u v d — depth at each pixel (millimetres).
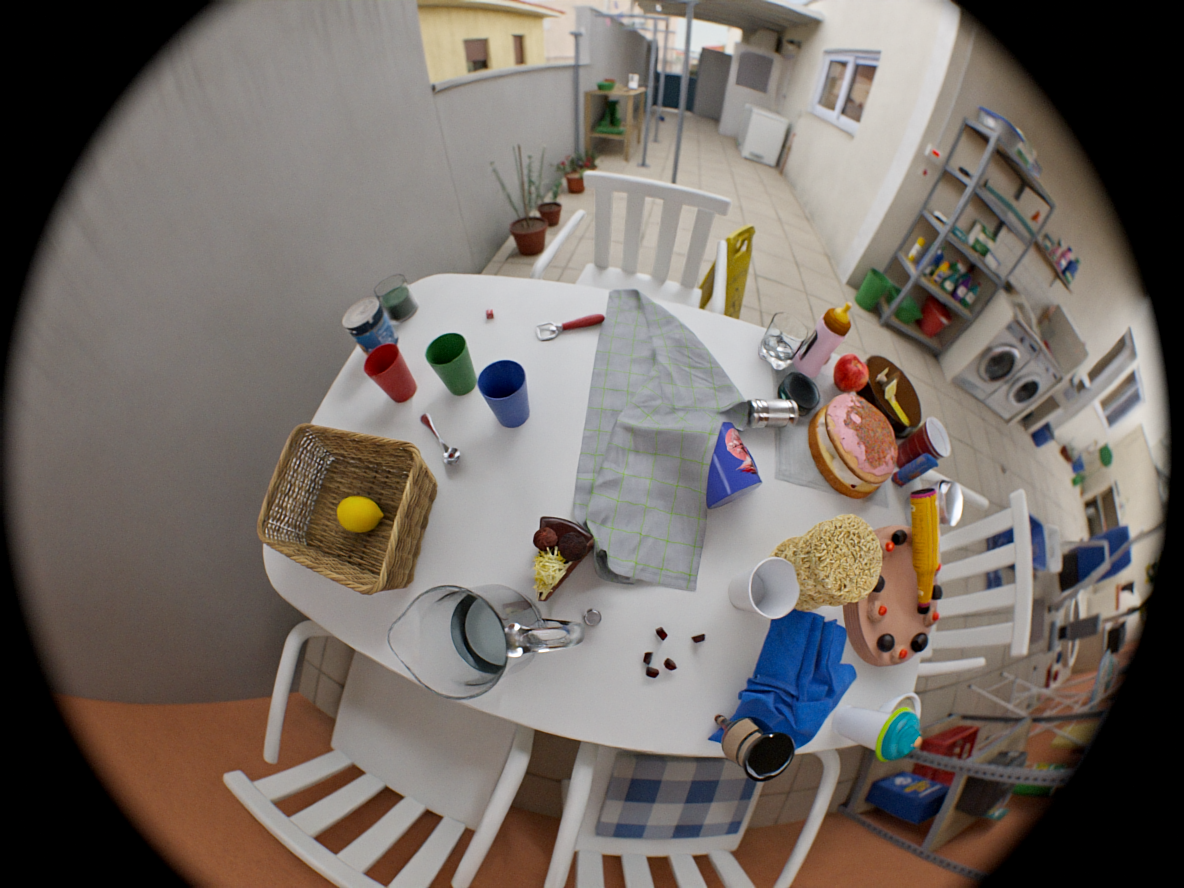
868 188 1388
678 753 342
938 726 597
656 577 452
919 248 1250
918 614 359
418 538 456
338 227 766
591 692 388
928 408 1456
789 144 2745
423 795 471
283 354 745
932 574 339
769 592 419
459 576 456
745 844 538
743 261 1141
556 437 550
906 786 415
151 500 338
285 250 609
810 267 1984
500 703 378
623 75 2951
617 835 418
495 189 1601
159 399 344
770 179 2912
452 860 380
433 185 1114
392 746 527
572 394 584
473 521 491
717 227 2134
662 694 384
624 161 2802
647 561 456
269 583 784
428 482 468
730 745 259
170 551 392
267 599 768
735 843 394
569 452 538
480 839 299
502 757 542
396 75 561
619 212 2178
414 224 1125
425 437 551
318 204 641
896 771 556
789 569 375
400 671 389
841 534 312
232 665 549
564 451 539
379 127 673
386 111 649
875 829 340
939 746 473
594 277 1156
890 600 379
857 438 454
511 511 498
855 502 493
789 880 188
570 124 2165
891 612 370
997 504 1142
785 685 357
